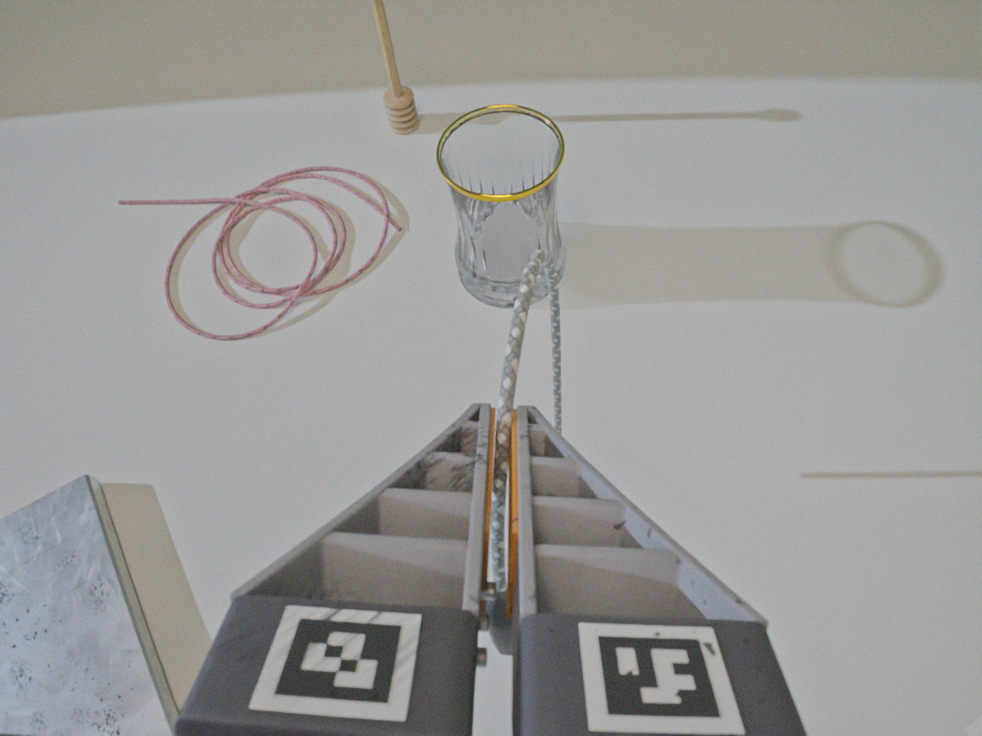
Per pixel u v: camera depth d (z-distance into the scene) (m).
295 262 0.467
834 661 0.331
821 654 0.333
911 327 0.409
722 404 0.397
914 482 0.367
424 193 0.484
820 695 0.325
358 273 0.456
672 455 0.386
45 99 0.571
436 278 0.452
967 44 0.514
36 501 0.389
